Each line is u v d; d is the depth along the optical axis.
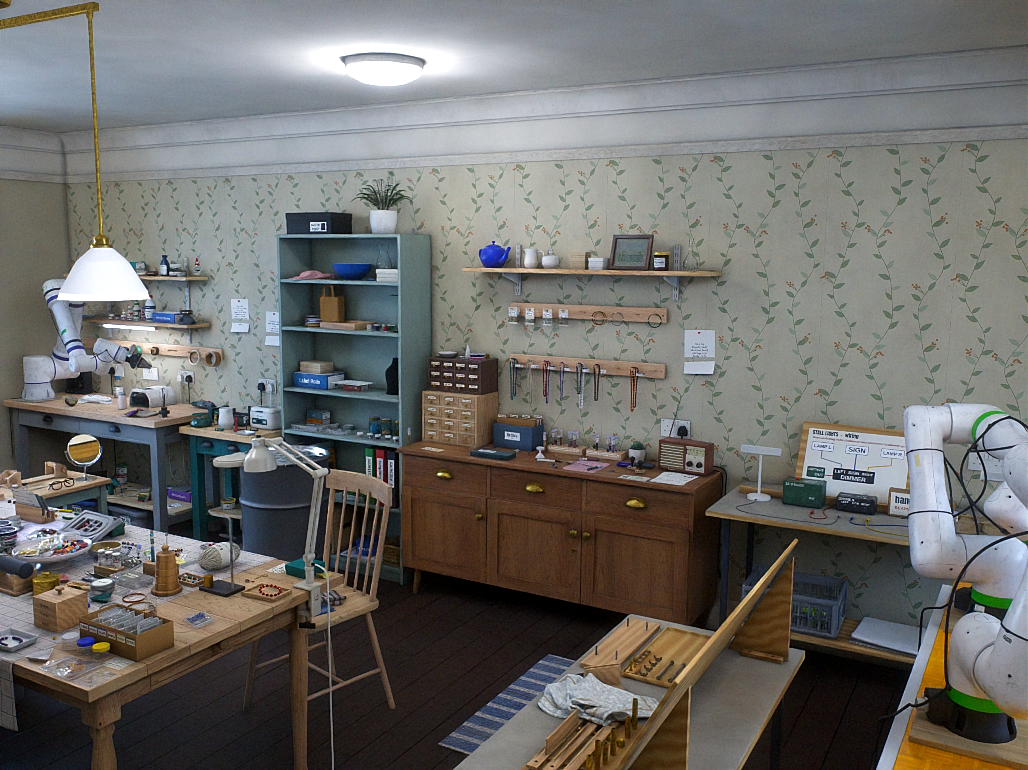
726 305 4.261
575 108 4.496
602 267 4.376
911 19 3.106
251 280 5.722
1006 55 3.531
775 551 4.283
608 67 3.945
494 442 4.809
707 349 4.329
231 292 5.819
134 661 2.368
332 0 2.937
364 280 5.072
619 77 4.164
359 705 3.684
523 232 4.740
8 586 2.846
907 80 3.758
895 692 3.836
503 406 4.922
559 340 4.710
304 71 4.092
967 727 2.010
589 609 4.705
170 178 5.969
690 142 4.237
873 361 3.972
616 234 4.488
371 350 5.288
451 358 4.881
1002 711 1.851
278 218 5.552
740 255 4.201
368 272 5.106
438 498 4.672
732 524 4.370
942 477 2.704
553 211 4.641
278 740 3.415
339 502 5.455
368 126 5.122
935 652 2.486
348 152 5.235
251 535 4.756
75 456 4.395
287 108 5.147
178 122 5.701
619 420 4.597
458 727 3.520
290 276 5.277
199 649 2.504
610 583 4.251
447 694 3.783
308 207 5.427
